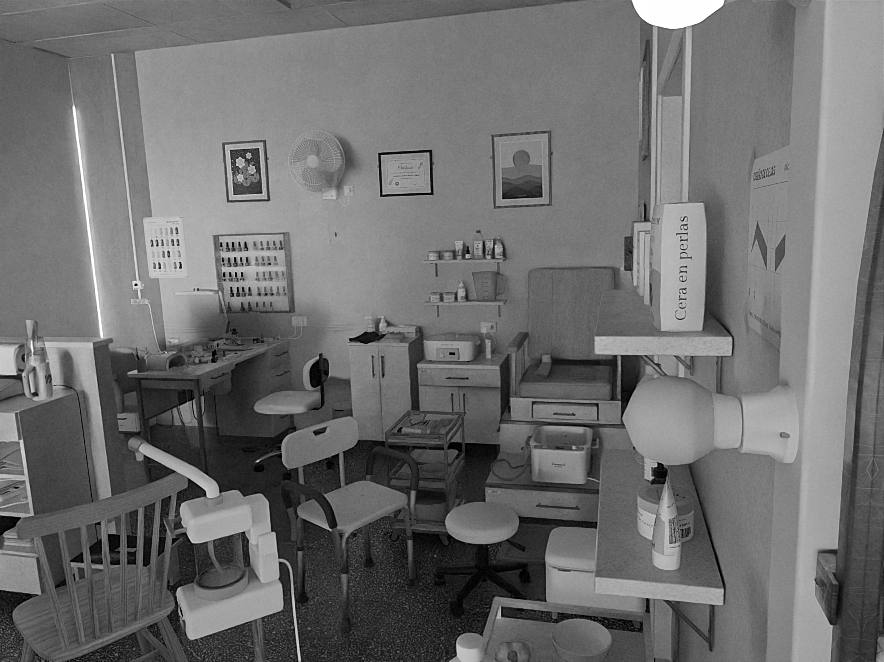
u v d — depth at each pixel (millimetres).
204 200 5301
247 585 1509
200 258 5396
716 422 428
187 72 5152
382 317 5007
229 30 4773
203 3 4176
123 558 1991
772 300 631
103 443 3205
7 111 4846
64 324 5356
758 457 700
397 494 3028
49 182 5208
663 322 891
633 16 4333
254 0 4035
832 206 376
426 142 4796
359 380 4843
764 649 668
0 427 2844
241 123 5115
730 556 866
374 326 5012
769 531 649
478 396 4612
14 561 2954
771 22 651
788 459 423
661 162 2226
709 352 846
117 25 4575
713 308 1027
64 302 5355
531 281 4606
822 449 399
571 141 4555
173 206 5376
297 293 5241
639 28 4336
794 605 421
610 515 1120
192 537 1407
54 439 3013
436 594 3003
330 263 5131
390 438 3322
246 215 5234
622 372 4734
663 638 2502
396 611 2884
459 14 4584
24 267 4991
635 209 4529
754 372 722
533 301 4595
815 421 397
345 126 4921
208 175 5256
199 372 4200
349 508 2900
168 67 5184
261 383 5048
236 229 5276
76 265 5473
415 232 4927
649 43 3016
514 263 4789
